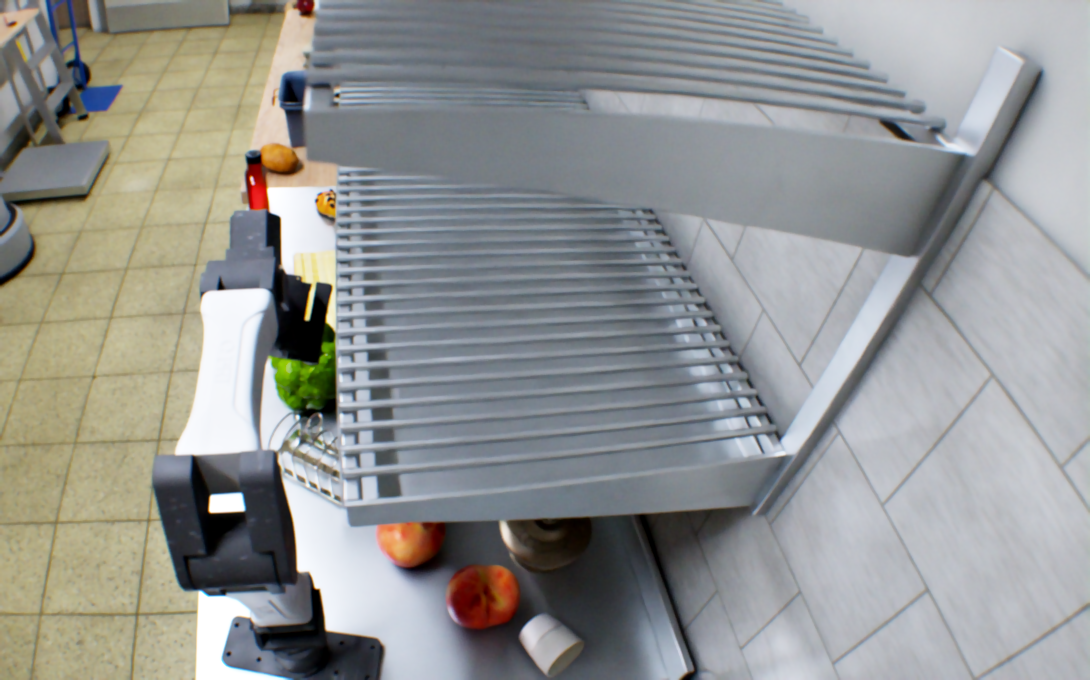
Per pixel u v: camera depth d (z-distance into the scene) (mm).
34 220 2628
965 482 396
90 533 1688
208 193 2935
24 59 2647
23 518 1663
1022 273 347
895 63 438
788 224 377
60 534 1661
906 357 449
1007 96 329
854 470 509
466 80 298
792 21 473
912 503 445
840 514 526
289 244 1343
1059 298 322
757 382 646
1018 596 347
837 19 492
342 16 341
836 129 504
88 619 1511
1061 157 316
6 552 1574
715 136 323
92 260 2498
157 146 3182
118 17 4195
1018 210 346
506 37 352
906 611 446
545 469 593
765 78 357
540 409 565
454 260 785
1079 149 303
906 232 405
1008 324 359
